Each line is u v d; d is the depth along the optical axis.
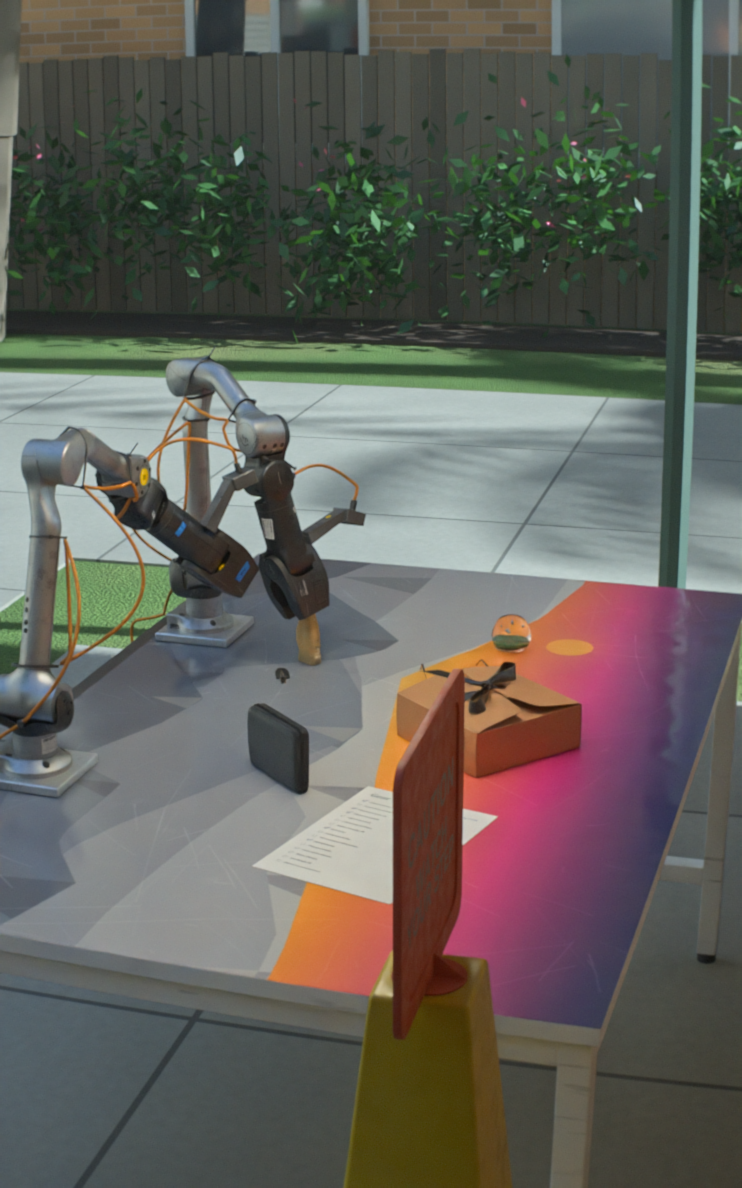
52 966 2.151
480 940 2.123
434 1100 1.542
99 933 2.151
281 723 2.540
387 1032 1.540
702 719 2.779
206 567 2.881
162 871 2.312
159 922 2.178
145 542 3.161
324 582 3.002
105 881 2.285
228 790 2.556
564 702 2.653
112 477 2.729
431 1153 1.555
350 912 2.198
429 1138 1.552
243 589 2.943
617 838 2.381
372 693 2.915
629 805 2.481
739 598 3.351
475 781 2.573
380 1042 1.544
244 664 3.055
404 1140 1.559
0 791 2.558
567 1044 1.952
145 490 2.778
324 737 2.741
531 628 3.209
